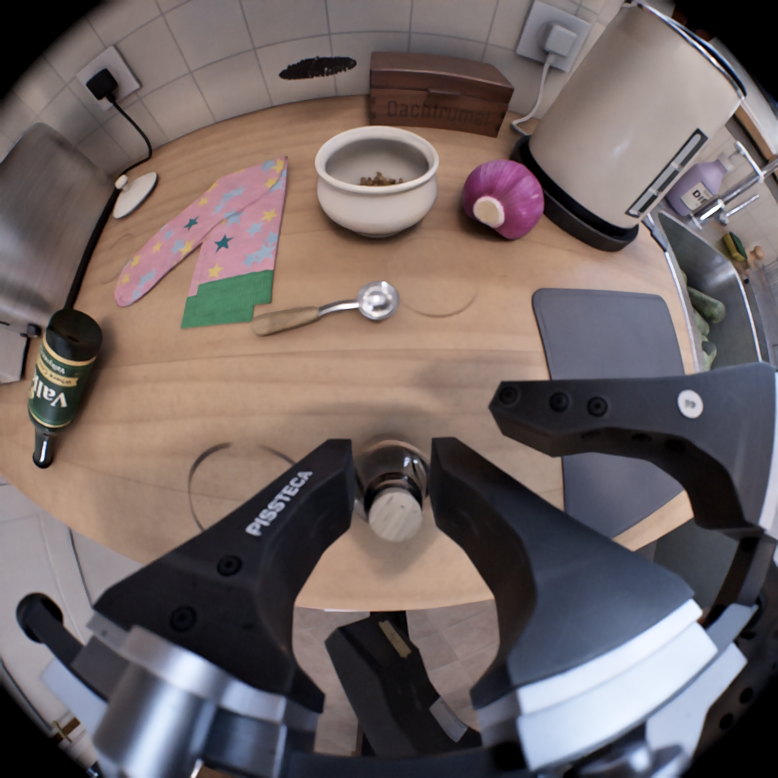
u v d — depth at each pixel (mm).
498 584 50
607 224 165
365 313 170
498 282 184
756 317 215
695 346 182
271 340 175
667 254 197
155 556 152
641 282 192
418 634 944
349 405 171
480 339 178
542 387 60
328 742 775
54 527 328
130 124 144
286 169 187
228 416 169
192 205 187
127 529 153
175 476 162
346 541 160
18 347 147
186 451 165
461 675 900
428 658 921
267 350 175
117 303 176
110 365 171
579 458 168
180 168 202
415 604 155
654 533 160
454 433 170
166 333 175
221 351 174
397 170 172
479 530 60
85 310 178
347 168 167
